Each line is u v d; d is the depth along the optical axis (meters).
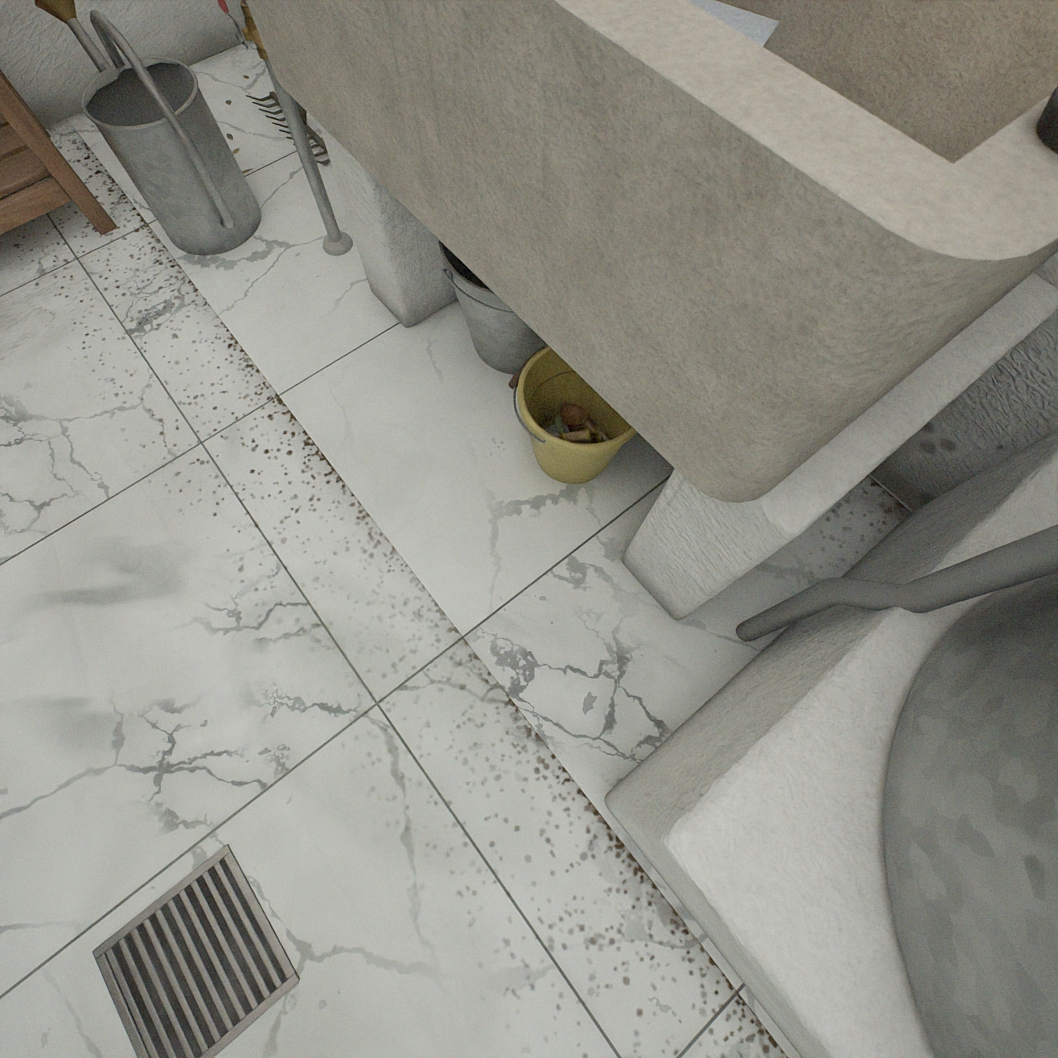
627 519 0.971
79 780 0.821
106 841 0.792
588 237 0.422
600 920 0.754
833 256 0.276
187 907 0.759
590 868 0.777
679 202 0.332
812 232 0.277
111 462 1.018
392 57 0.486
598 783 0.817
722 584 0.693
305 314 1.143
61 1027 0.714
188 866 0.780
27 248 1.217
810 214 0.272
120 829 0.797
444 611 0.913
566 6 0.312
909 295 0.266
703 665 0.879
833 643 0.605
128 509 0.983
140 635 0.900
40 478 1.007
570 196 0.409
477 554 0.949
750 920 0.454
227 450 1.026
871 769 0.495
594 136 0.354
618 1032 0.710
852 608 0.678
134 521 0.975
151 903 0.764
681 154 0.310
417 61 0.459
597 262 0.432
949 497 0.827
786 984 0.440
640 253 0.387
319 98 0.671
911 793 0.445
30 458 1.022
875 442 0.549
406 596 0.923
